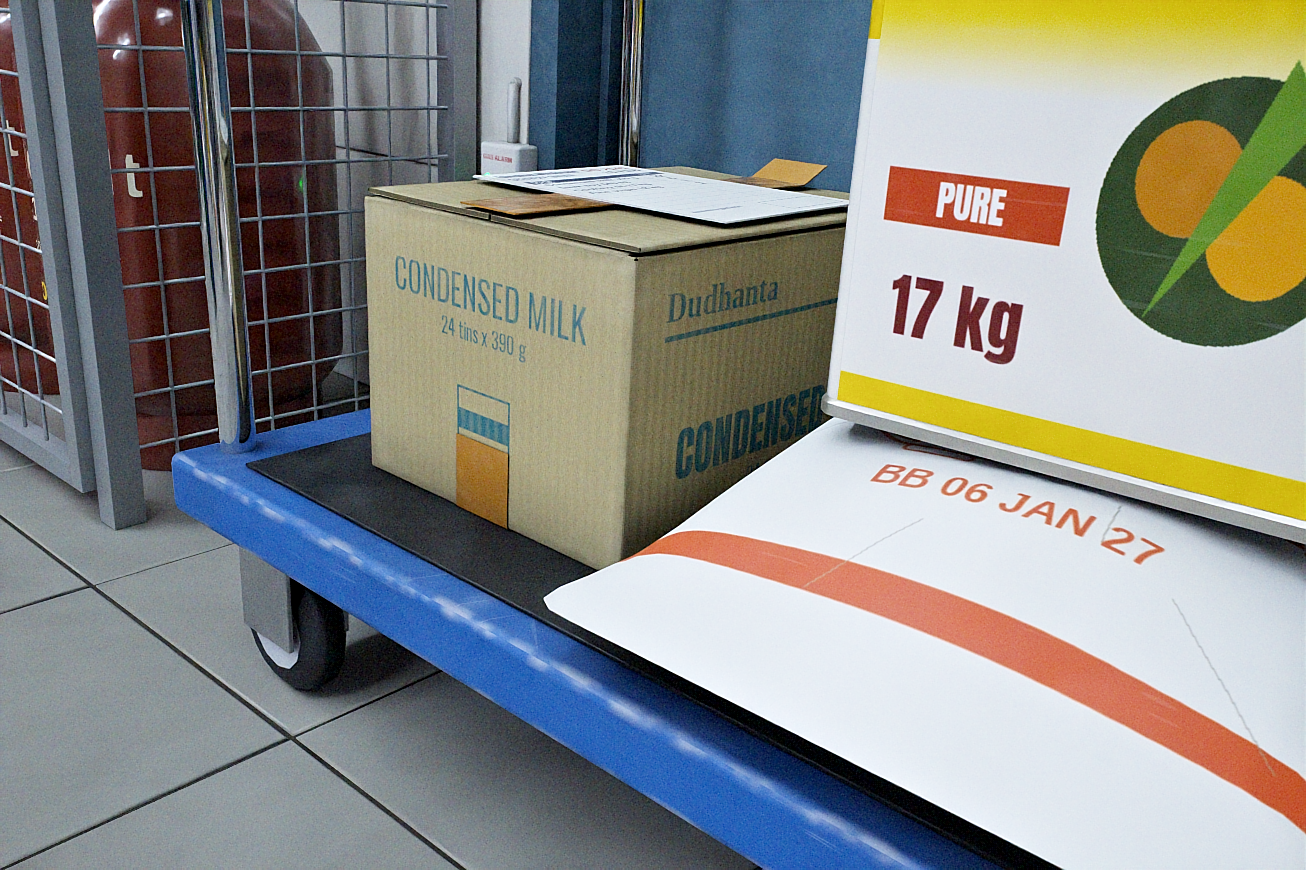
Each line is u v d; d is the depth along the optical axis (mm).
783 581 501
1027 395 496
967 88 481
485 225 652
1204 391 452
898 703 443
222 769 742
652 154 1208
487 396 683
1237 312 438
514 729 797
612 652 570
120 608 930
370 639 901
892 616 468
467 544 677
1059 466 493
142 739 765
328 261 1163
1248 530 474
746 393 685
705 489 680
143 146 1061
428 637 628
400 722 798
